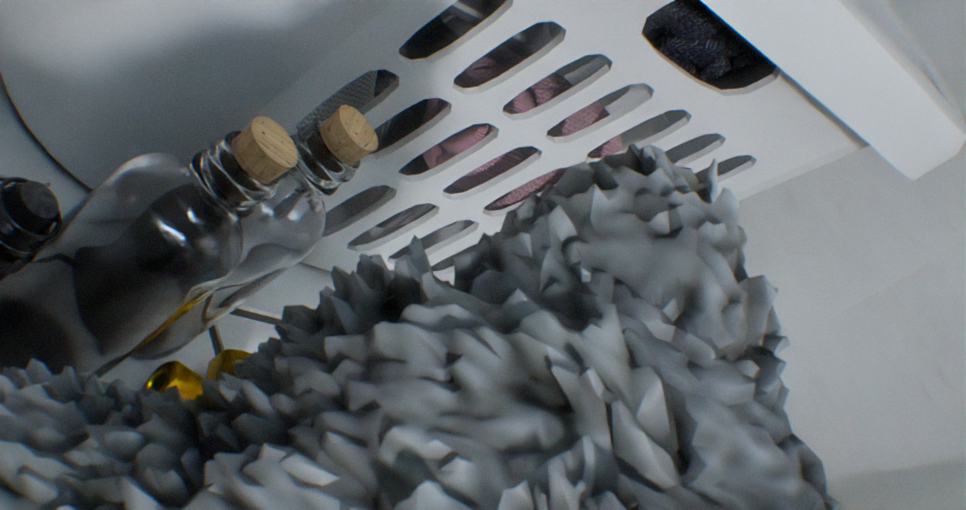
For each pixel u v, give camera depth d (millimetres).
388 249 493
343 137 353
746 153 489
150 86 378
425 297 183
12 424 177
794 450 190
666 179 199
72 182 412
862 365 566
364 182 441
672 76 424
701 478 178
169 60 371
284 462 166
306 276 491
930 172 568
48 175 405
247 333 441
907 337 557
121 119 389
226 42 363
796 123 476
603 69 413
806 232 595
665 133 462
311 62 370
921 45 583
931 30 582
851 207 585
